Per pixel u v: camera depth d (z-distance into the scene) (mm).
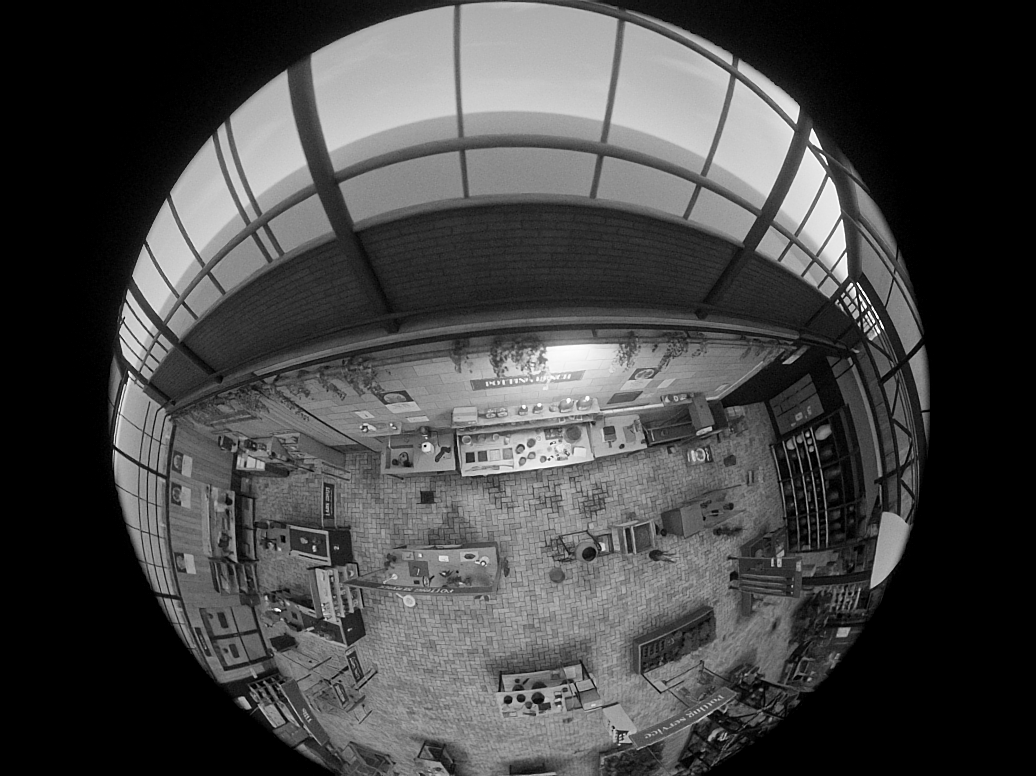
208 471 2716
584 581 3941
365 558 3908
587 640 3386
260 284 1041
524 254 1474
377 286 1429
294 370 1924
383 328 1869
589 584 3912
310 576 2603
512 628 3527
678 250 1419
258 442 3301
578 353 2474
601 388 3305
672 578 3855
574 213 1204
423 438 4132
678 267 1575
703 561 3943
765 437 5153
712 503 4100
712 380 3523
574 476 4786
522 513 4482
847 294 1138
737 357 2834
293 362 1814
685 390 3778
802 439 3885
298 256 1026
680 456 4960
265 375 1688
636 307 2029
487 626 3527
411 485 4607
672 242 1359
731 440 5120
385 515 4322
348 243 1037
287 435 3379
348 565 3674
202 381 1301
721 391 4105
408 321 1879
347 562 3736
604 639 3375
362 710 1896
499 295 1793
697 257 1455
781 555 3124
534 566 4072
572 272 1648
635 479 4765
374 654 2935
